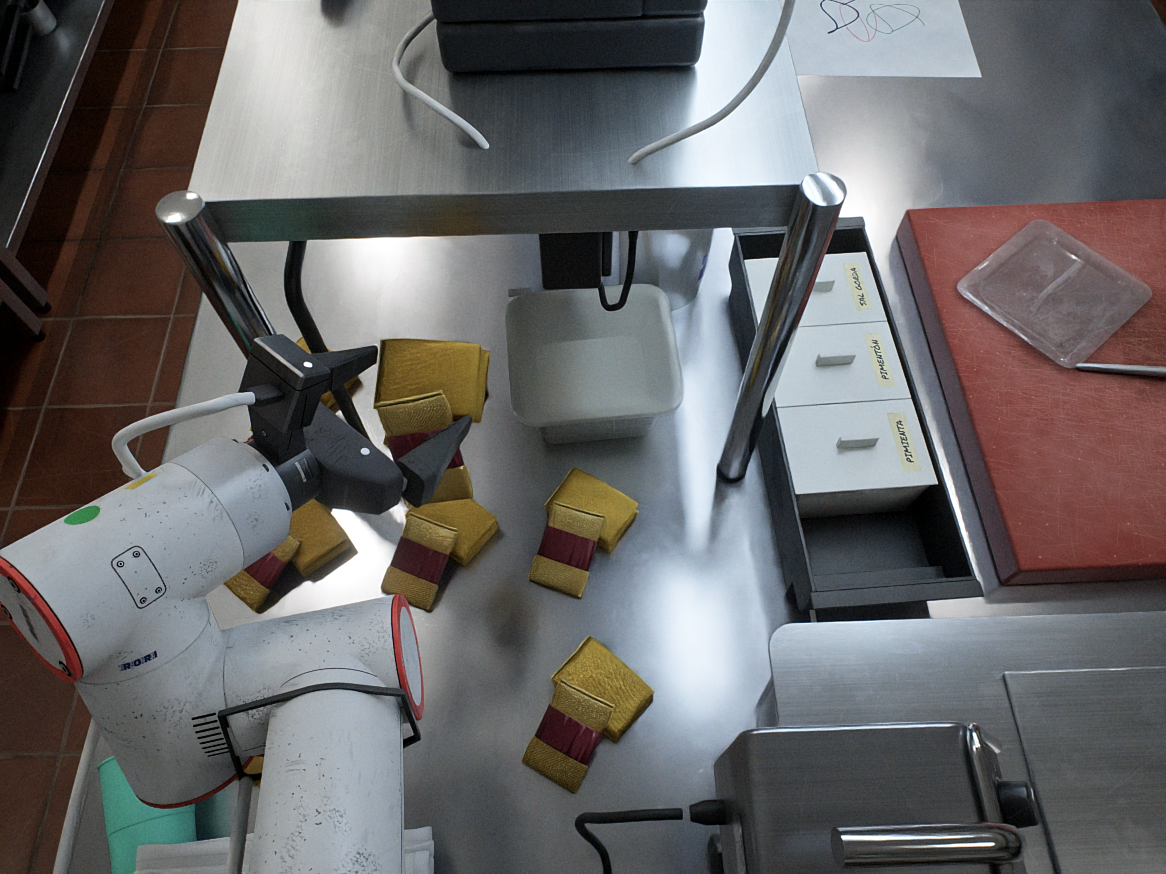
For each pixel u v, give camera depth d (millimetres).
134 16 2659
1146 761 587
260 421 505
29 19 2248
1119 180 1145
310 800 416
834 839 399
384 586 862
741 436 834
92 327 2065
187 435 961
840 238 1006
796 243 593
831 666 626
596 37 606
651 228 612
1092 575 848
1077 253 1024
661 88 627
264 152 597
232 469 493
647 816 550
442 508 885
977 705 612
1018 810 491
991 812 452
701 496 919
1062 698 609
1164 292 994
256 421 508
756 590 866
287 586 872
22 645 1681
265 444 519
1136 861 557
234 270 610
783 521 860
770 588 867
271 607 861
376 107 619
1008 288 998
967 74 1252
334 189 579
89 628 425
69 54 2262
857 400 883
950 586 778
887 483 835
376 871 400
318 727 450
